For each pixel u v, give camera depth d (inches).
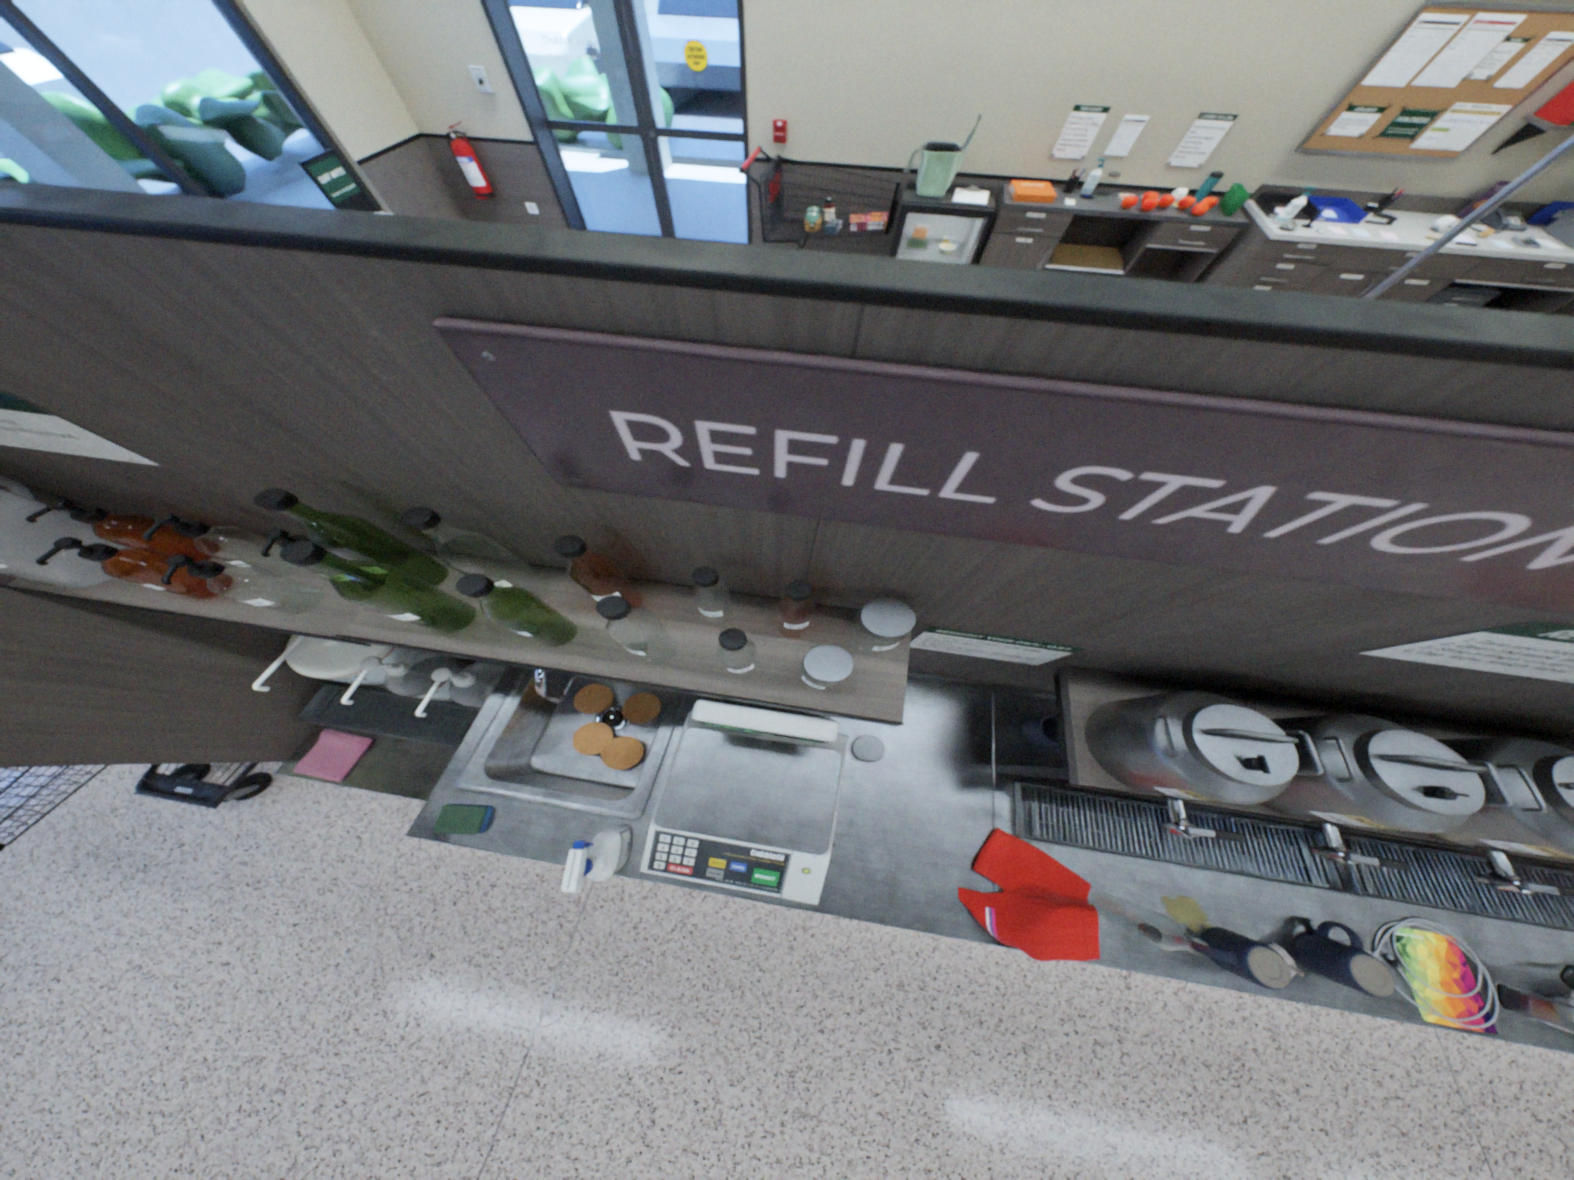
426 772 56.45
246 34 102.25
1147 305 9.89
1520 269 111.64
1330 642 24.54
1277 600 21.08
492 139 138.01
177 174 96.57
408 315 13.15
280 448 22.17
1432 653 23.68
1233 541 16.25
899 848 40.17
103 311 14.97
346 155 124.02
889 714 27.47
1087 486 14.67
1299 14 95.06
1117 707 32.07
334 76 116.44
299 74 109.93
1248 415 11.24
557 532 26.76
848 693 28.13
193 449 23.79
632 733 52.27
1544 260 108.62
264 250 11.86
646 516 22.98
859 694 28.11
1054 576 22.27
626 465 17.70
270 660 52.24
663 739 44.78
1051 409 11.99
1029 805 42.05
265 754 54.08
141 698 42.50
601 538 26.59
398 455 21.01
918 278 10.39
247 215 11.64
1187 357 10.72
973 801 42.31
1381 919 37.95
